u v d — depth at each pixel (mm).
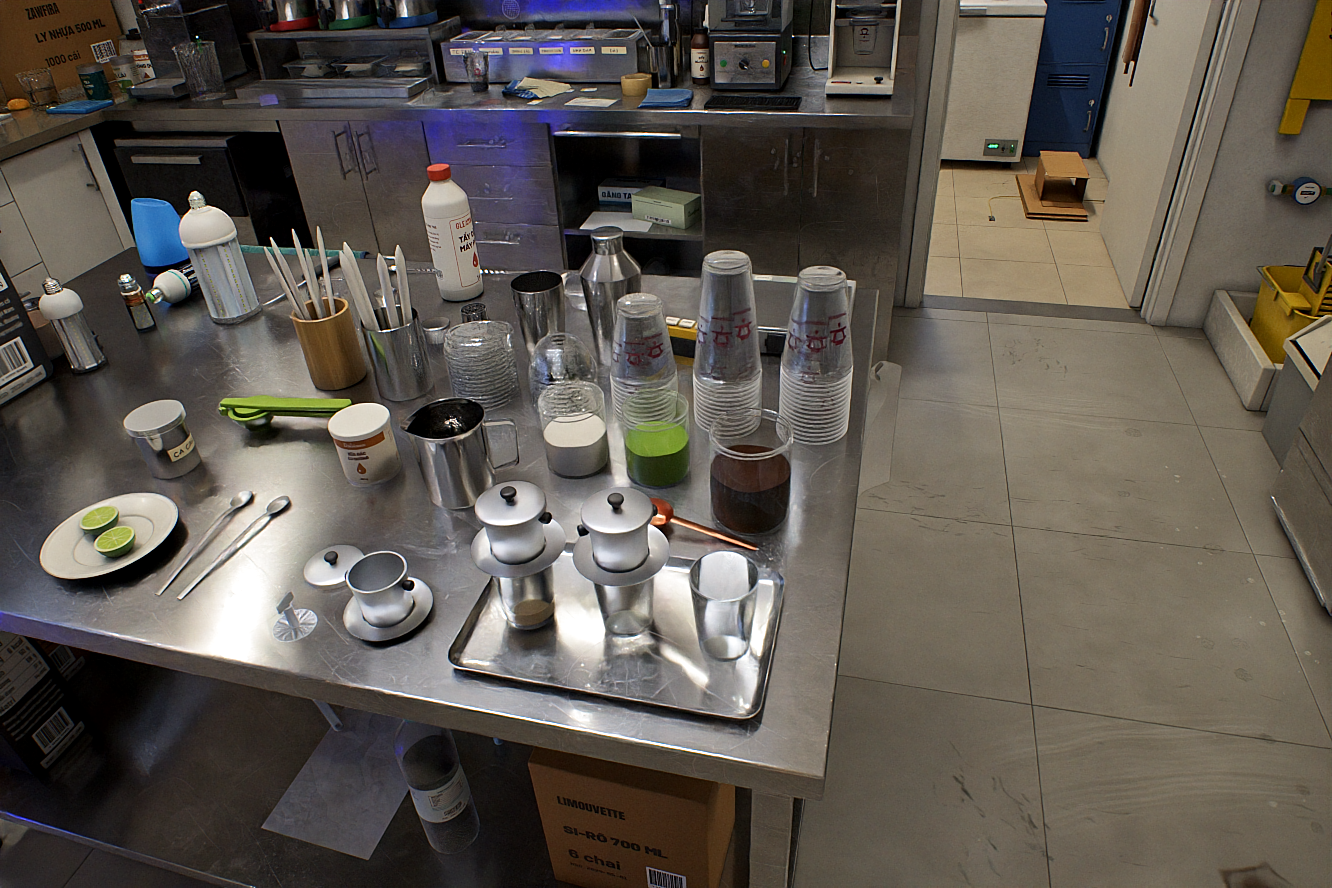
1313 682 1824
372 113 2786
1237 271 2990
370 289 1639
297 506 1095
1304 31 2541
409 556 1006
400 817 1423
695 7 2948
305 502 1101
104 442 1243
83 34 3357
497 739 1525
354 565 907
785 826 853
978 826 1607
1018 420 2702
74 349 1397
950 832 1600
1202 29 2721
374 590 938
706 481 1096
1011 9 4202
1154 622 1993
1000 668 1910
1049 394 2816
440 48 2994
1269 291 2753
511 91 2797
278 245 3283
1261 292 2817
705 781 1110
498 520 807
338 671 867
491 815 1419
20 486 1161
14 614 956
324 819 1425
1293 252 2905
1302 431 2134
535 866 1343
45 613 954
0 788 1493
